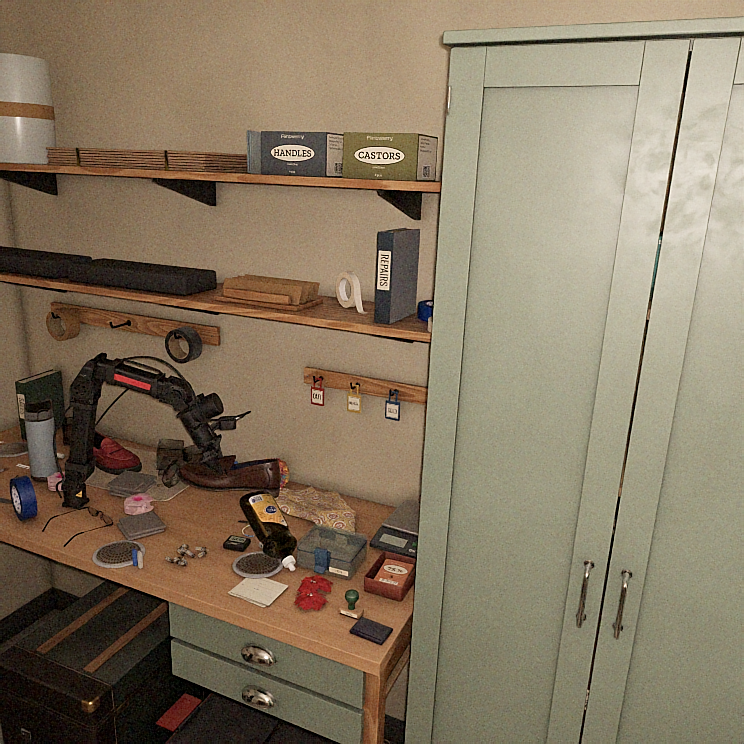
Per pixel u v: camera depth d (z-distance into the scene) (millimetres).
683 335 1050
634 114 1011
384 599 1569
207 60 1902
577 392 1149
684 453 1101
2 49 2209
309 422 2060
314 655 1446
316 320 1634
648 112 996
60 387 2465
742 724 1171
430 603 1372
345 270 1882
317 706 1480
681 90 972
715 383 1055
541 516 1233
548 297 1131
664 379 1078
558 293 1122
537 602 1279
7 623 2624
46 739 1961
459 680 1399
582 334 1122
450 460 1274
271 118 1863
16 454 2249
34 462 2045
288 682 1515
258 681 1538
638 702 1243
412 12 1636
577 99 1039
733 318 1023
